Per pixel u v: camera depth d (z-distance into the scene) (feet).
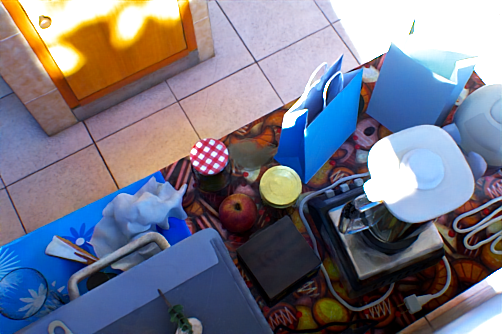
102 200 3.799
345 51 7.391
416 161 2.495
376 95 3.775
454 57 3.418
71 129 7.023
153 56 6.723
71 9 5.490
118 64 6.516
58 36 5.692
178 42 6.747
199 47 7.041
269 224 3.742
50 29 5.564
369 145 3.932
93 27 5.834
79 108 6.813
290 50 7.398
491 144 3.389
